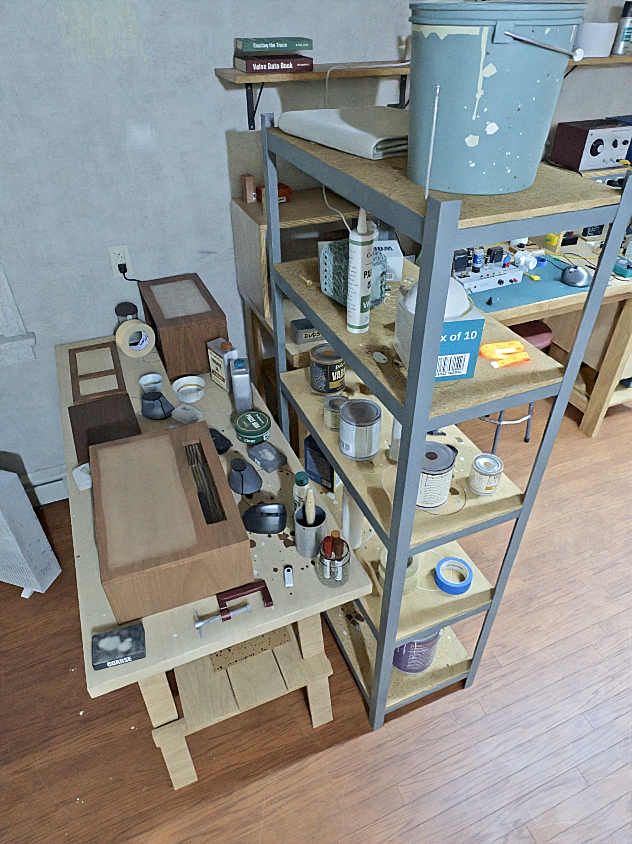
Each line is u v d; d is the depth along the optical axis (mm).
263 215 1879
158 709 1475
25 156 1763
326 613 1943
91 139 1807
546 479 2646
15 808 1580
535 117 817
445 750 1699
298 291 1398
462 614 1520
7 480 1850
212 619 1164
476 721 1766
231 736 1732
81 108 1749
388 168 1013
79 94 1727
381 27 1958
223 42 1798
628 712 1787
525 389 1060
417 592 1561
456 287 1005
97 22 1645
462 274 2153
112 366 1986
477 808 1578
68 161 1817
